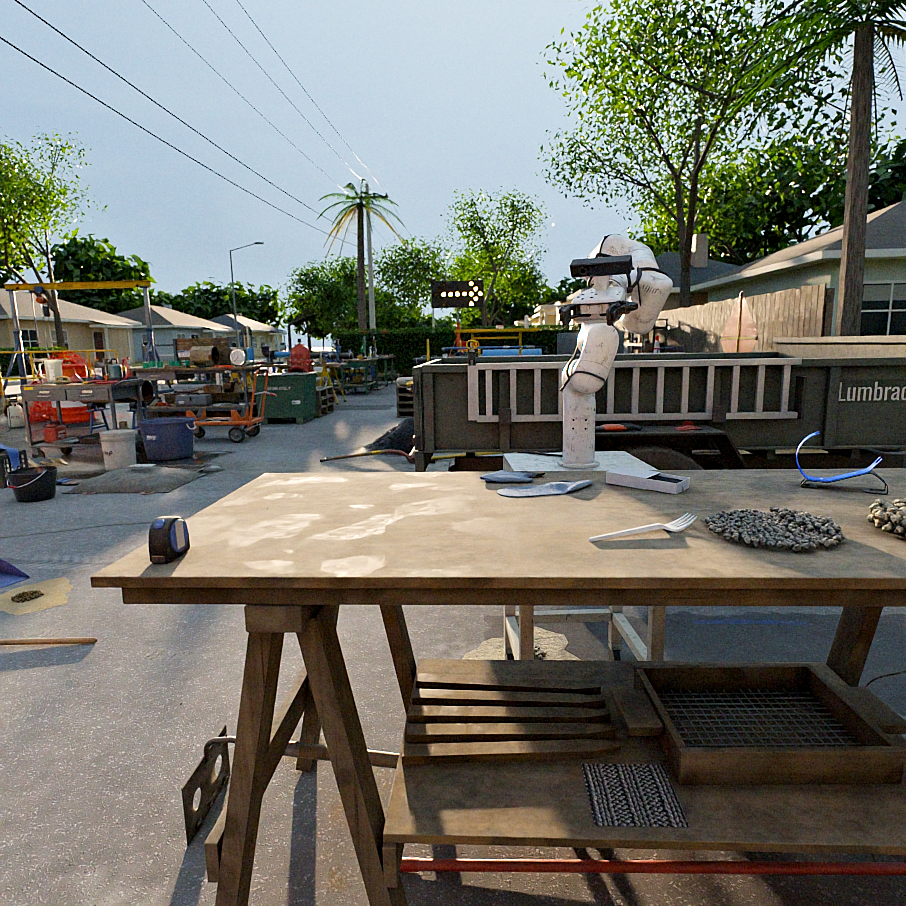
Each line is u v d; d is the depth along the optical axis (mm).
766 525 1074
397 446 6594
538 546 1022
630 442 2880
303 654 998
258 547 1043
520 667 1597
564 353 11674
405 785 1177
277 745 1382
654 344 14665
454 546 1030
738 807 1106
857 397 2894
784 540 985
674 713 1388
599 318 1251
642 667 1454
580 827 1068
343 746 1024
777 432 2941
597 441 2990
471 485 1470
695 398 2932
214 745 1552
